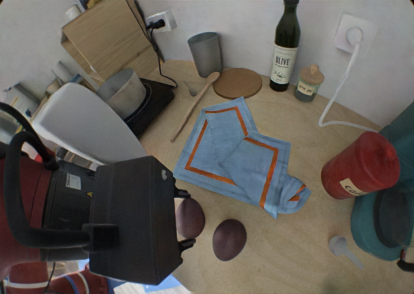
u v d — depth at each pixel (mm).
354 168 140
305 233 199
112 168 71
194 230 208
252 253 208
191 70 523
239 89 391
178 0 338
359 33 124
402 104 154
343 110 287
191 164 322
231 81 417
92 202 62
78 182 87
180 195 228
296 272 170
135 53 540
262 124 328
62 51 704
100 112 120
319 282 146
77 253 64
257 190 257
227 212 255
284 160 272
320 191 225
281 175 258
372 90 209
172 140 357
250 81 398
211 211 263
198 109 402
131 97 351
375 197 150
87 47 361
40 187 54
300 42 268
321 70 288
